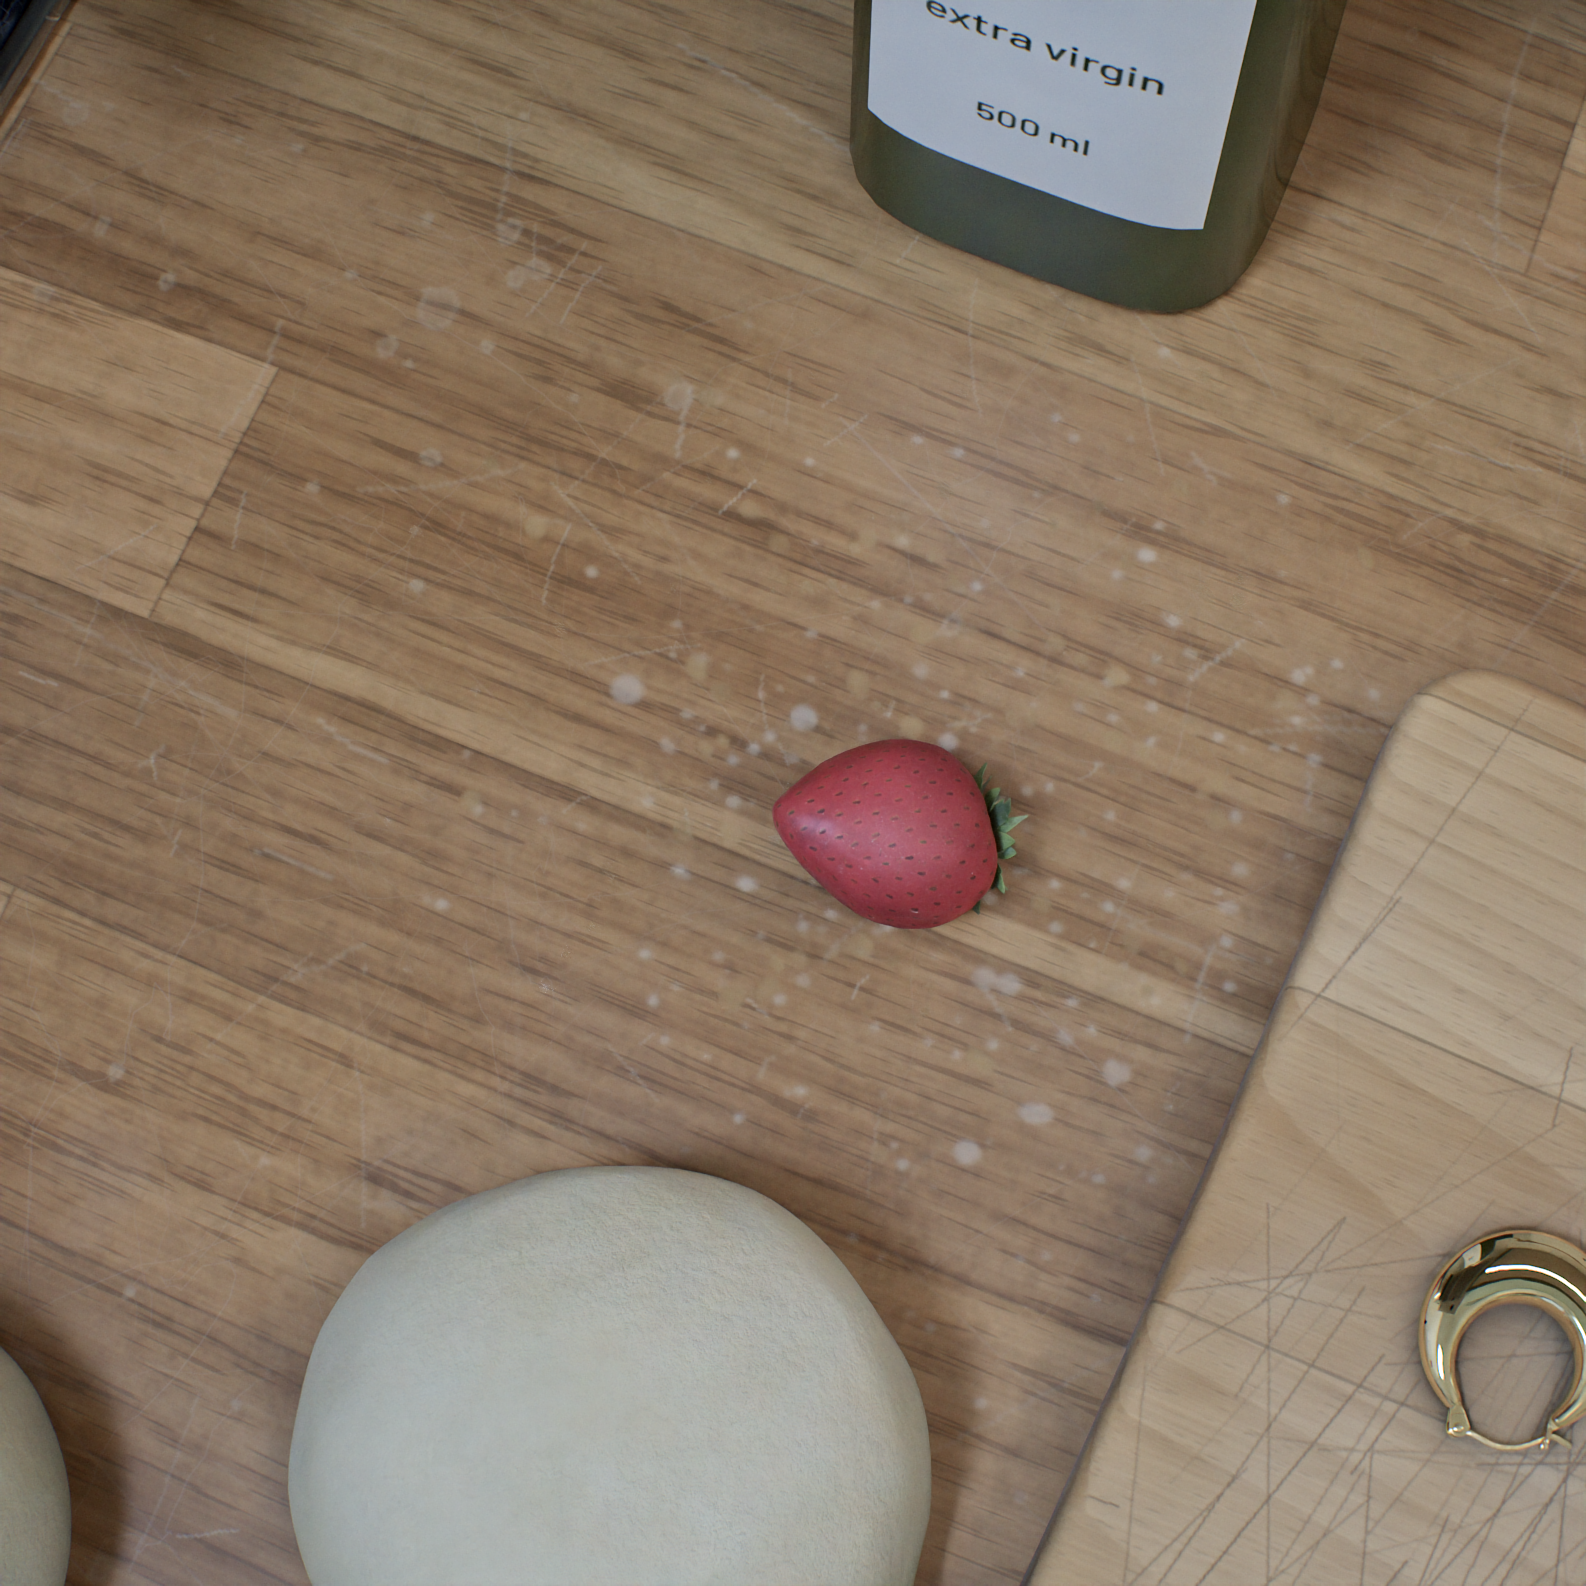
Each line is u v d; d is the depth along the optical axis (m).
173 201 0.429
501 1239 0.344
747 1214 0.349
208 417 0.418
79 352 0.422
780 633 0.408
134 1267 0.381
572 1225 0.343
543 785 0.401
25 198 0.430
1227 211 0.394
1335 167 0.430
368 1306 0.349
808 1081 0.388
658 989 0.392
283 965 0.393
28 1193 0.384
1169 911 0.395
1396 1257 0.363
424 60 0.436
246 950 0.394
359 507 0.414
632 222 0.427
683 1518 0.327
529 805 0.400
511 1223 0.345
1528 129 0.433
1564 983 0.373
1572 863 0.378
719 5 0.439
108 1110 0.387
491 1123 0.387
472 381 0.420
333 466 0.416
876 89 0.395
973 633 0.408
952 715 0.404
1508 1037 0.371
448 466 0.416
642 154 0.431
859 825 0.372
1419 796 0.381
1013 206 0.405
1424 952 0.375
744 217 0.428
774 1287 0.341
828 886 0.377
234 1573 0.369
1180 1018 0.391
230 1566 0.369
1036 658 0.406
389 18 0.439
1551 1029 0.371
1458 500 0.414
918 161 0.406
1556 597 0.409
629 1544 0.326
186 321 0.423
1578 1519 0.352
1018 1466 0.373
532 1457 0.328
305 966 0.393
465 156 0.431
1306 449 0.416
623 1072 0.389
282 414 0.418
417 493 0.414
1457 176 0.430
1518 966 0.374
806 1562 0.333
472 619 0.408
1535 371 0.420
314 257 0.426
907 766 0.376
